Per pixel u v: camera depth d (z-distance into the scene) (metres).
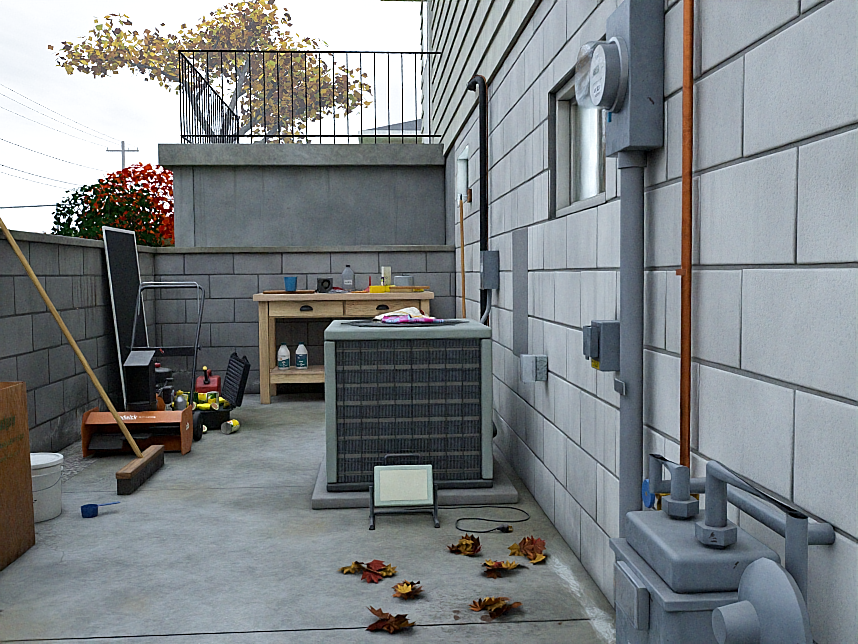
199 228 7.844
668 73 1.936
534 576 2.726
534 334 3.599
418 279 7.002
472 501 3.568
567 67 2.930
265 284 6.919
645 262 2.118
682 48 1.848
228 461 4.454
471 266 5.869
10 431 2.918
